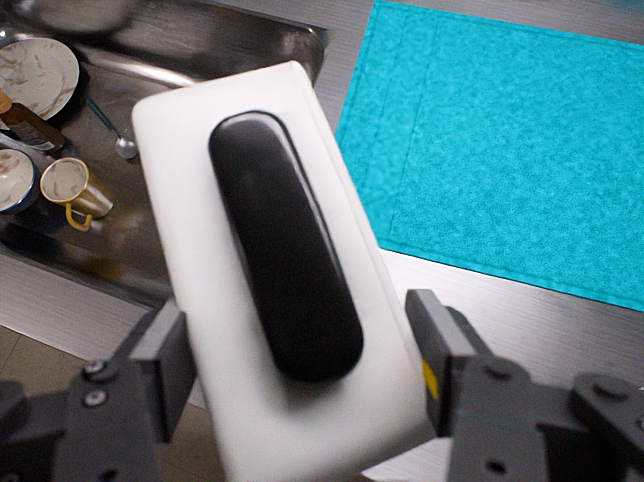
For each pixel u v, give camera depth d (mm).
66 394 83
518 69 553
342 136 538
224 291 108
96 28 781
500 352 451
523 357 448
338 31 595
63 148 785
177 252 111
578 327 454
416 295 118
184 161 119
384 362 106
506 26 575
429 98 547
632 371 437
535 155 514
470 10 592
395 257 489
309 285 100
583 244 477
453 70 558
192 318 106
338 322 98
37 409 79
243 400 102
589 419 75
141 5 680
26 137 729
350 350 97
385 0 607
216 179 109
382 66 567
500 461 56
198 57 753
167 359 92
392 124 539
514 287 471
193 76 803
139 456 56
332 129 547
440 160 519
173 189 116
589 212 488
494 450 58
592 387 79
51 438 74
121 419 69
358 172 521
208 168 118
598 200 492
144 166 120
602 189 495
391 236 493
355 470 104
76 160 673
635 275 462
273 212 105
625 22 565
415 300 115
